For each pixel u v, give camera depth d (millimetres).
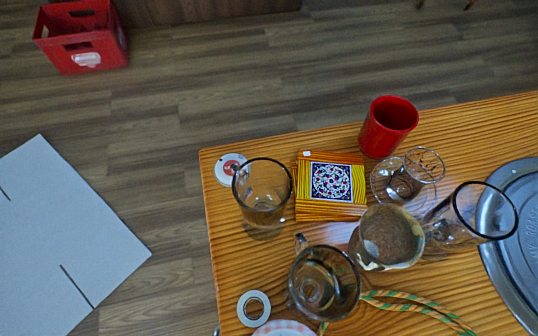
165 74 1596
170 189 1255
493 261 433
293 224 456
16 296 1020
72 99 1483
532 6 2056
